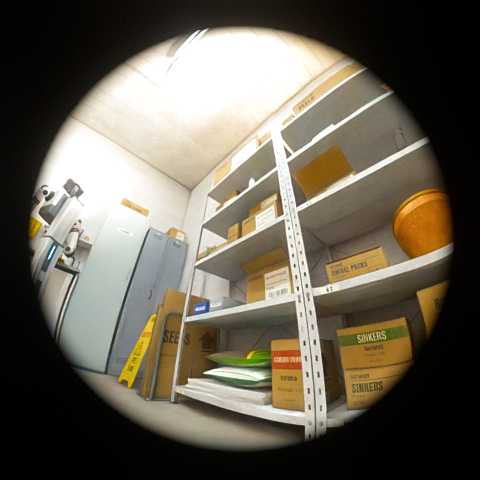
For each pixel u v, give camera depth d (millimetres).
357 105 1161
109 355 1678
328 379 698
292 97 2479
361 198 814
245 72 2236
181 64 2136
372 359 529
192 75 2264
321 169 891
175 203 3594
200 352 1338
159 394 1022
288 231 890
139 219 2409
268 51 2004
